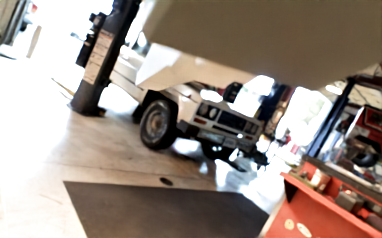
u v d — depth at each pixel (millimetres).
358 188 1605
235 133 4408
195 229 2383
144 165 3257
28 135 2619
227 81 64
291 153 13764
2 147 2215
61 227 1676
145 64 100
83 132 3359
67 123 3398
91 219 1870
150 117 4131
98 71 3979
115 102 5916
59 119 3402
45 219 1678
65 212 1823
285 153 12506
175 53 59
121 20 3884
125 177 2724
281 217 1881
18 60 5441
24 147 2374
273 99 7142
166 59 73
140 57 4751
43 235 1553
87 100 4039
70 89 4625
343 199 1412
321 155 12705
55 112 3575
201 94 3599
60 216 1764
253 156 6088
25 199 1764
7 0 6054
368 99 14929
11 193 1757
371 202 1523
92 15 3861
